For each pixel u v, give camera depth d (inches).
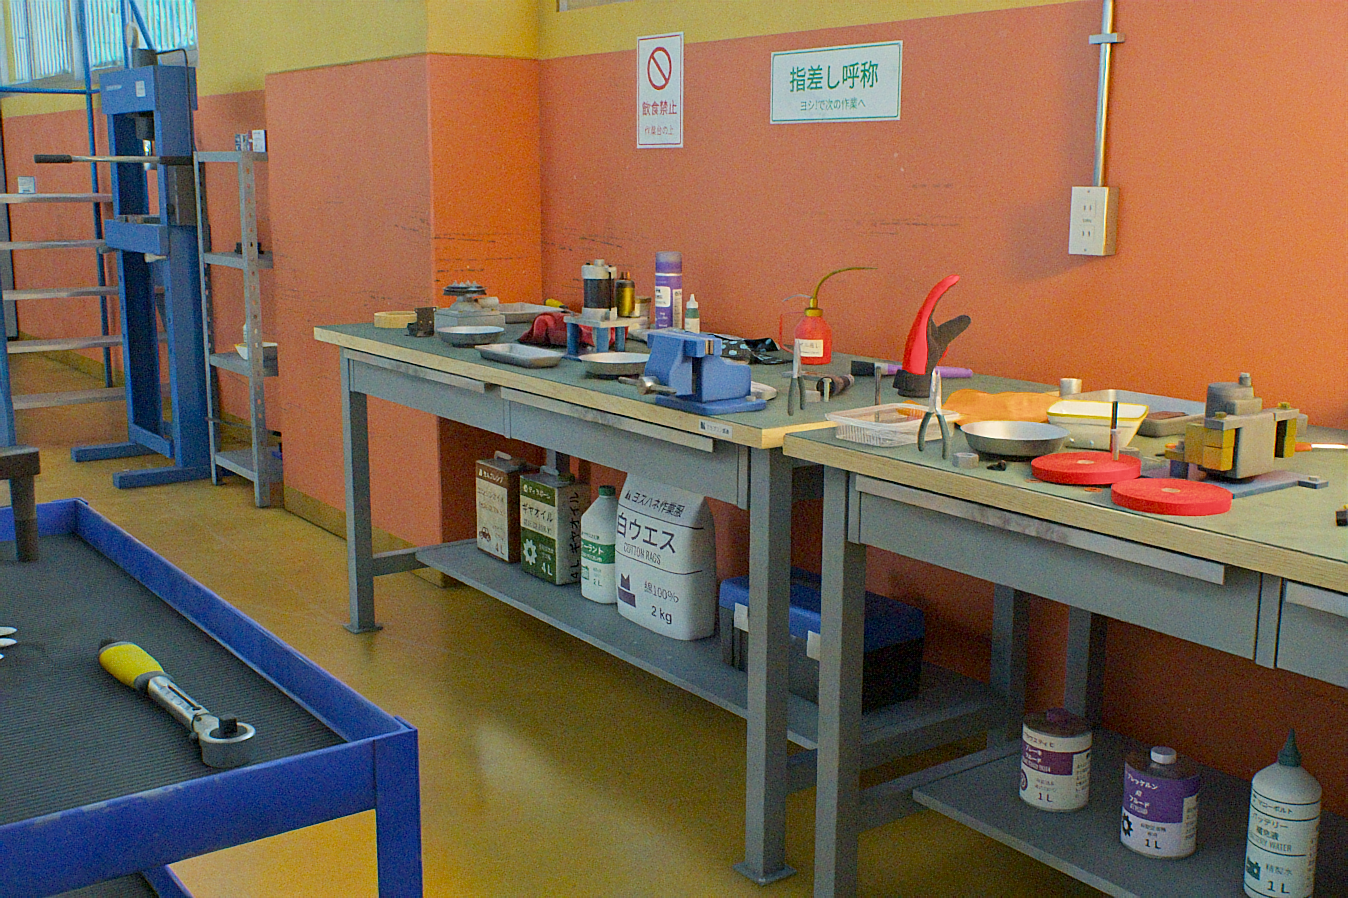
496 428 122.09
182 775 36.54
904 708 109.64
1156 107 99.65
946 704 110.49
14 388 313.74
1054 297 108.44
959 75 113.59
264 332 241.38
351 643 147.40
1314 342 92.21
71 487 217.96
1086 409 87.63
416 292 163.56
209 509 204.41
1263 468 74.38
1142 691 105.85
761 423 91.98
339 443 185.99
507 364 118.81
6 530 59.30
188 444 221.80
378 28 164.11
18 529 55.79
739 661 117.03
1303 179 91.63
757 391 100.87
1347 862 85.57
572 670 139.77
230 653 45.68
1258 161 93.97
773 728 97.06
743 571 142.86
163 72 211.20
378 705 130.52
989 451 79.92
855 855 93.26
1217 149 96.25
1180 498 68.70
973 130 113.04
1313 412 92.78
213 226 255.93
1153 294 101.45
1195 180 97.83
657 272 138.67
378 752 35.55
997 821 90.75
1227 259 96.53
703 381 96.08
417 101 158.35
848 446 84.53
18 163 368.34
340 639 148.63
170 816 32.78
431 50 155.53
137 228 221.79
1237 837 88.71
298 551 182.40
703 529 123.91
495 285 164.47
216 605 46.99
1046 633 112.57
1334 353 91.22
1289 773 79.50
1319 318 91.77
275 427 242.01
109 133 233.52
